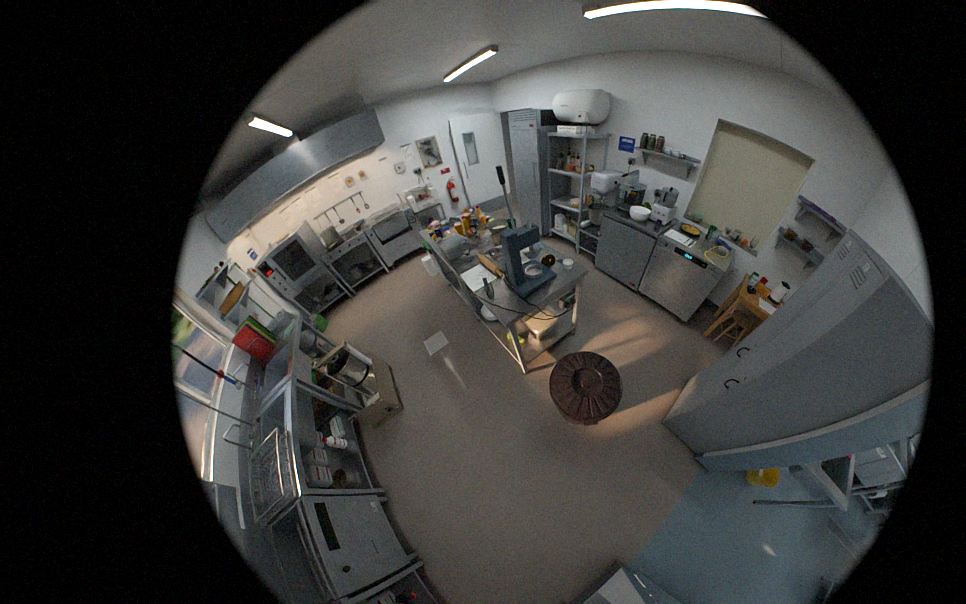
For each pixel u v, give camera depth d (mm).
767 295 1519
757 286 1583
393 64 772
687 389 1659
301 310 2162
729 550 935
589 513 1271
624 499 1315
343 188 2085
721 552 943
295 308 2017
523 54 1277
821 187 751
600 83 1519
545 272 1394
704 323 2284
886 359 209
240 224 789
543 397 1823
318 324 2231
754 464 903
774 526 936
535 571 1023
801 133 626
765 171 1169
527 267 1388
